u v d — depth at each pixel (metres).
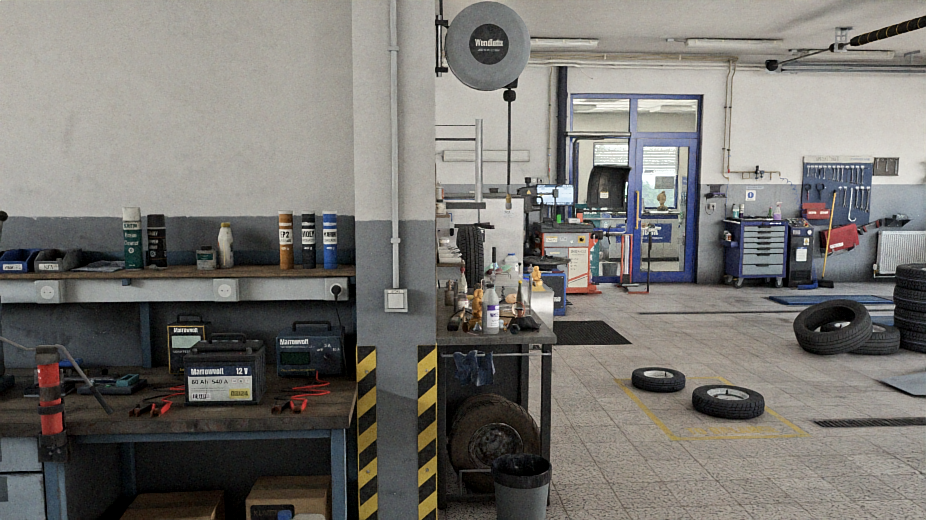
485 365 3.544
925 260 11.168
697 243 11.051
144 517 2.778
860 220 11.133
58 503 2.418
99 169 2.947
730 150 10.819
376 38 2.677
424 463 2.876
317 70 2.964
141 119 2.936
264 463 3.139
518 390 4.409
